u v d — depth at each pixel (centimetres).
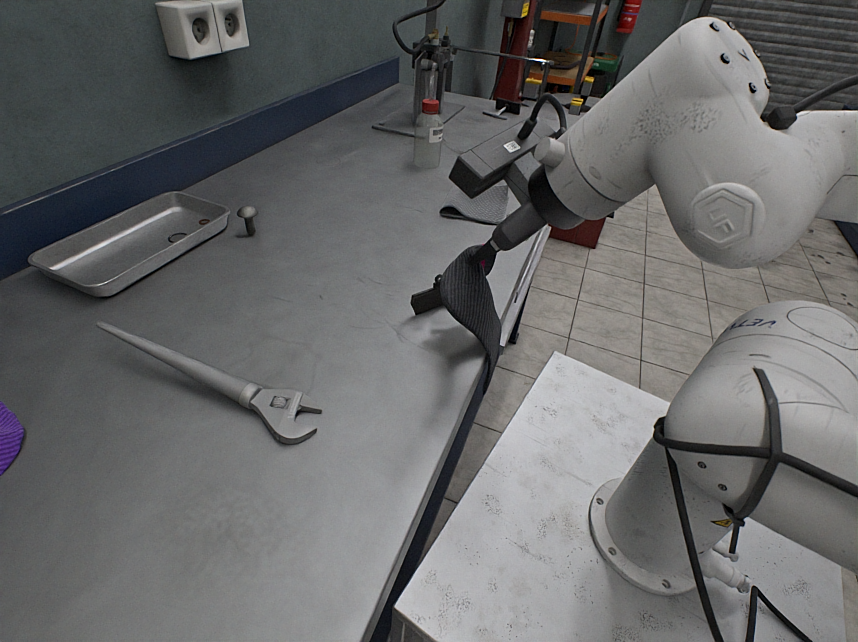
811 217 25.5
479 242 75.9
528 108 139.1
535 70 357.0
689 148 27.0
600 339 195.0
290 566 35.8
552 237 258.4
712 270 244.5
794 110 27.5
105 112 69.3
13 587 33.4
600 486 54.2
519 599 44.3
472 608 43.4
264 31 94.4
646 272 238.4
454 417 47.9
